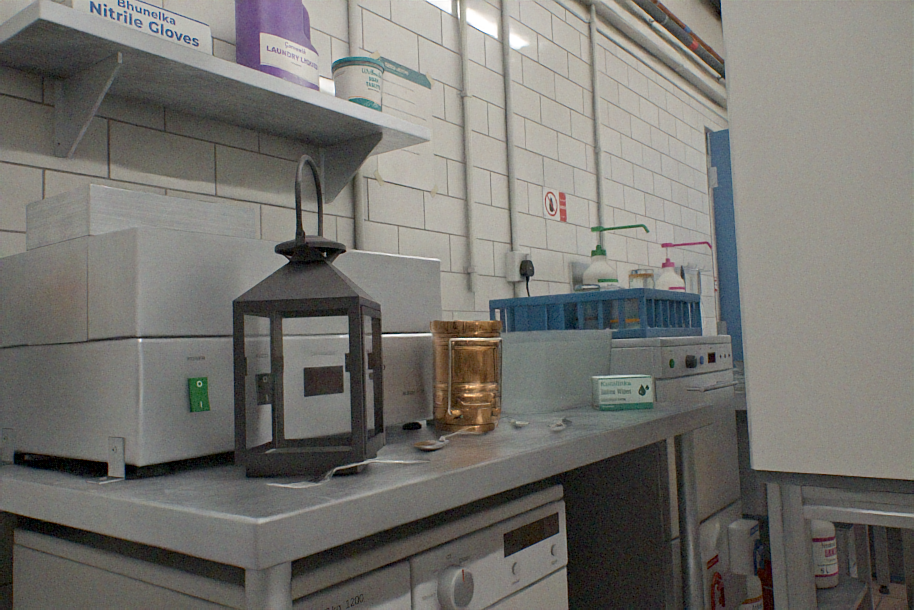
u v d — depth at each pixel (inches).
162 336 31.36
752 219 40.12
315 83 54.88
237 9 52.13
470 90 79.94
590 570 62.80
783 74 39.41
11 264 37.82
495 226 81.97
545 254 90.37
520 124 87.83
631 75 115.79
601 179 102.71
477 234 79.07
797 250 38.72
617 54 112.05
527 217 87.59
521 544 40.33
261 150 56.74
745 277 40.24
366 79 58.55
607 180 106.02
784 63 39.39
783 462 38.82
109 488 28.80
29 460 38.11
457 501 30.06
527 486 44.16
